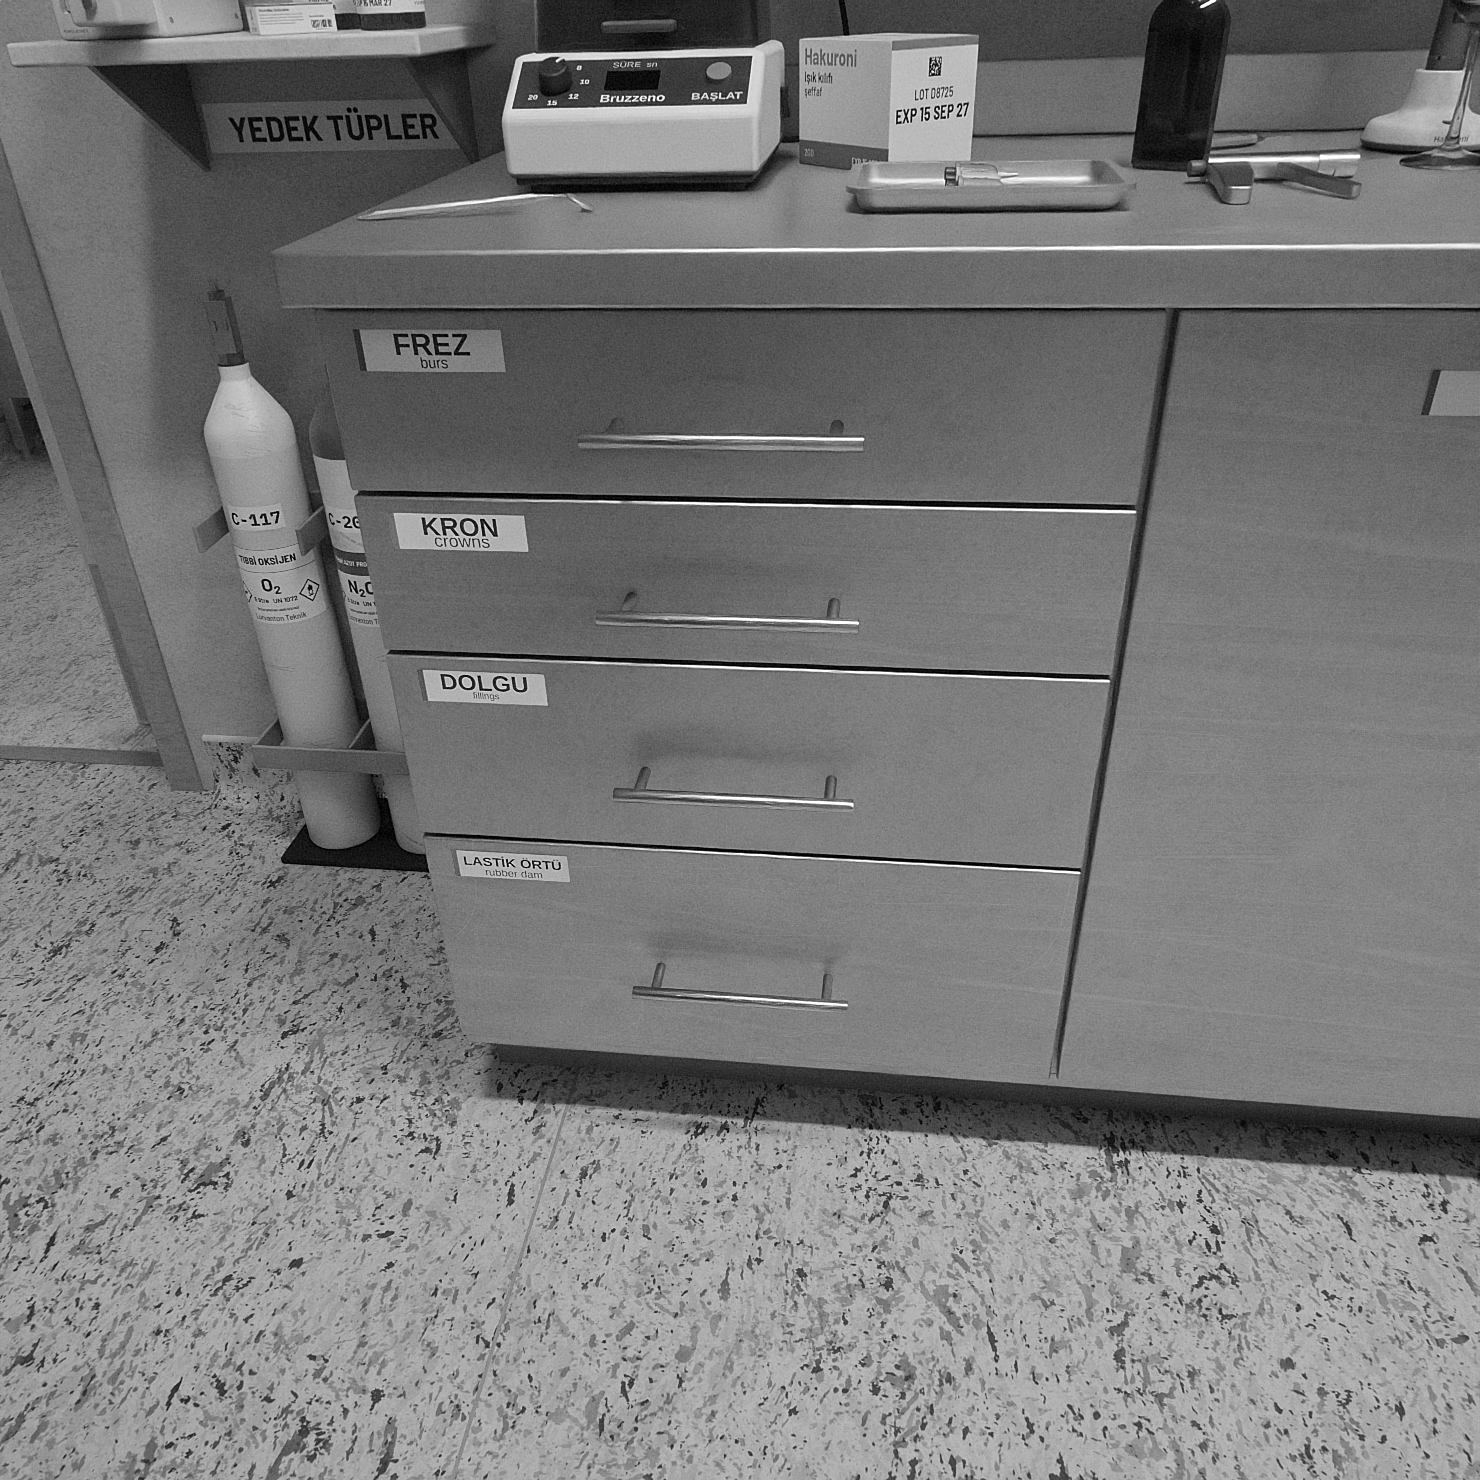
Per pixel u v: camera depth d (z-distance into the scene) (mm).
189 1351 1108
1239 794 989
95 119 1385
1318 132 1210
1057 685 958
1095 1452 1010
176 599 1713
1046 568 908
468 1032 1254
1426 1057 1109
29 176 1429
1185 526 877
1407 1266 1145
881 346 838
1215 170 914
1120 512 879
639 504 922
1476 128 1038
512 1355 1096
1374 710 935
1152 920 1067
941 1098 1331
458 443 915
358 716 1687
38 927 1622
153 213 1433
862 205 880
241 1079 1384
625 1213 1219
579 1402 1058
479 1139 1302
